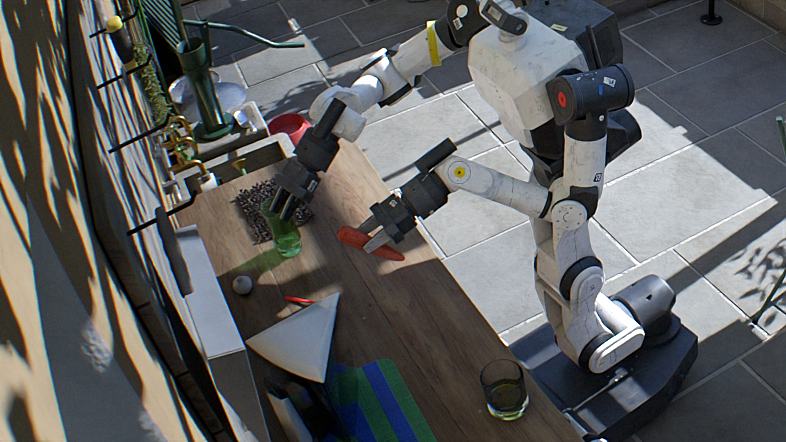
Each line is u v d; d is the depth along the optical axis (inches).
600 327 100.87
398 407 68.57
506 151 150.64
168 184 89.29
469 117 158.29
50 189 21.92
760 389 111.61
